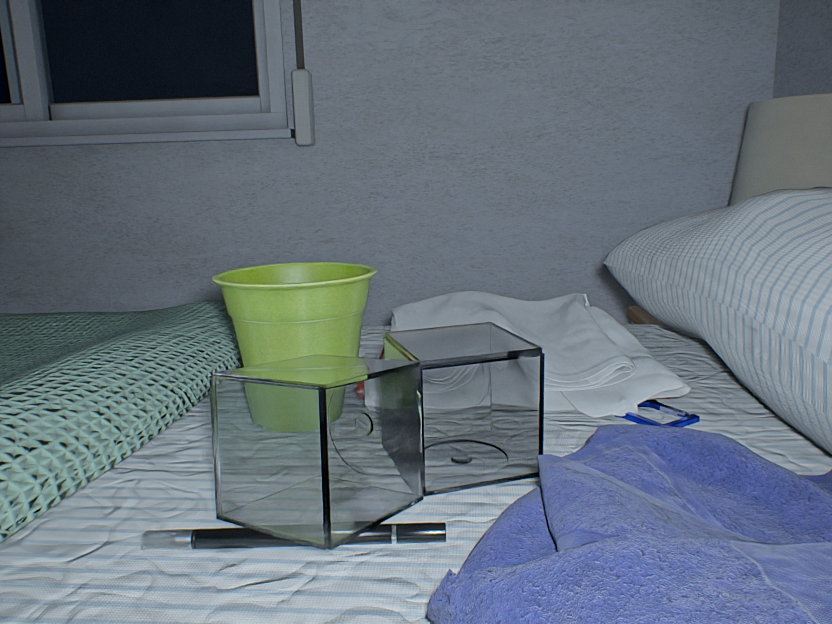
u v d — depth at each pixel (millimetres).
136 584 307
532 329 693
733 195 1138
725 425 474
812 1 1429
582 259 1747
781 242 420
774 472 324
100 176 1813
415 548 330
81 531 354
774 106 1040
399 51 1680
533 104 1678
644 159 1683
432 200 1749
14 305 1913
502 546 290
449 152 1720
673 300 559
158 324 675
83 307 1896
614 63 1642
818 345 343
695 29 1611
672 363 626
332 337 465
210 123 1753
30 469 347
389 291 1810
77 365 485
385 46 1680
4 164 1829
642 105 1657
